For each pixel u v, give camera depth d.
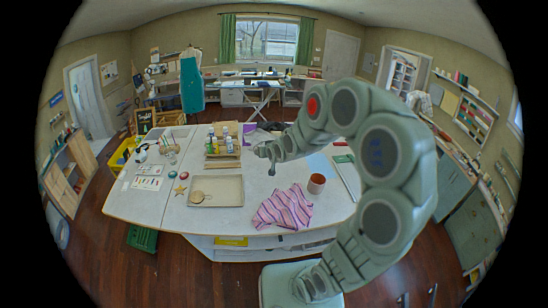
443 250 0.846
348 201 0.709
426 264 0.810
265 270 0.464
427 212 0.113
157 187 0.649
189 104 1.995
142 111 1.801
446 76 1.329
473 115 0.889
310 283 0.289
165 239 1.075
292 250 1.118
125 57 2.204
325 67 3.800
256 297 0.818
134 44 2.272
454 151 1.188
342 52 3.566
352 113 0.183
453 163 1.072
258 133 1.109
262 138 1.064
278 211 0.610
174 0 1.448
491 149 0.572
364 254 0.161
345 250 0.202
